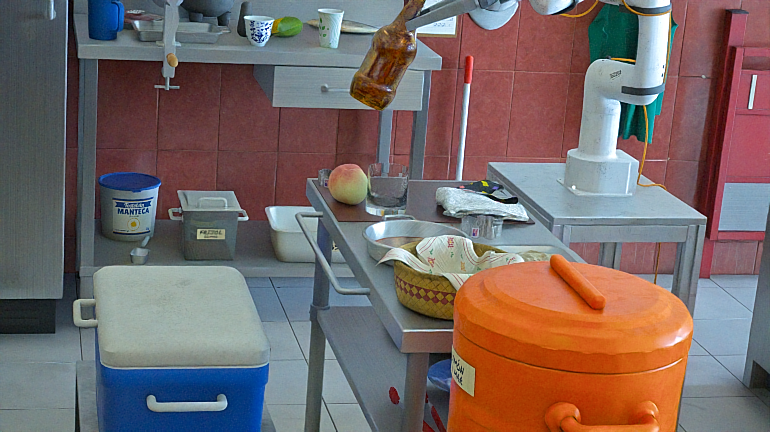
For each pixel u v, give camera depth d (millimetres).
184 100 5038
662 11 3077
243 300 2818
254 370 2621
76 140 5000
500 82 5258
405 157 5262
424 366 2424
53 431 3925
